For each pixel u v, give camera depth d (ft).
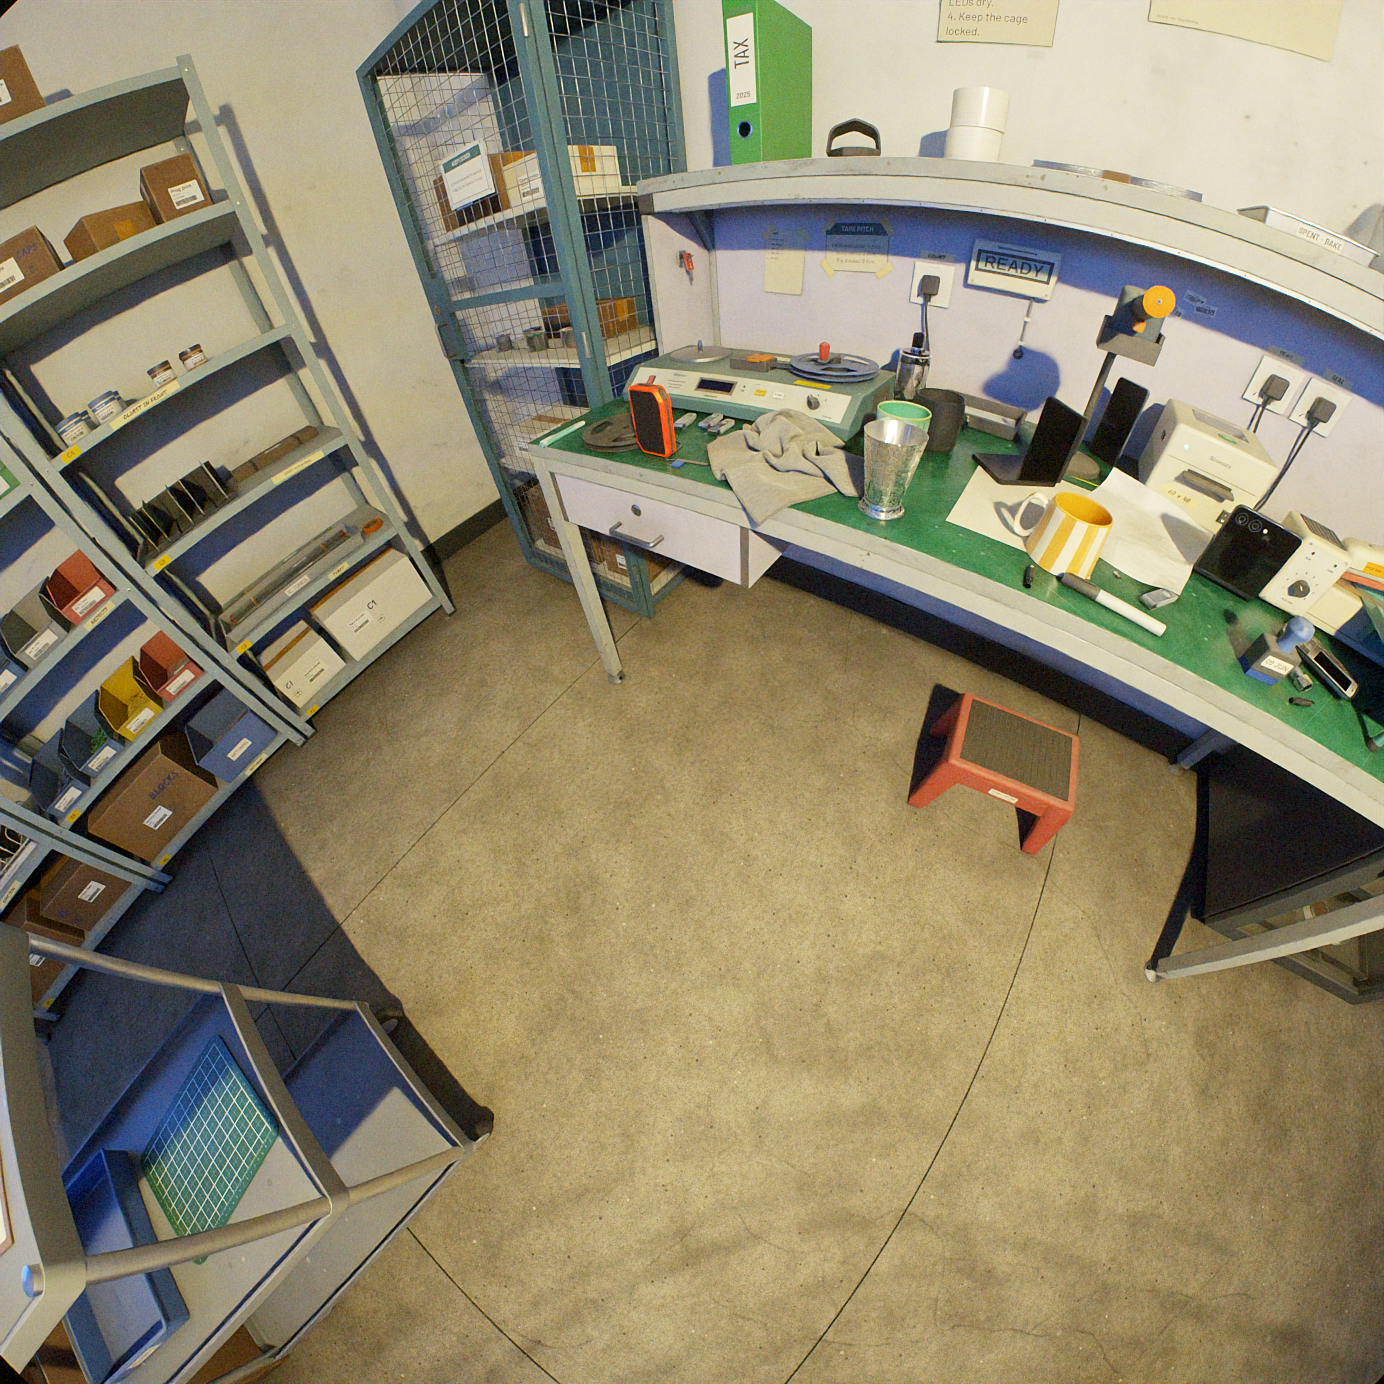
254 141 2.111
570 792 4.092
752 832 3.740
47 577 2.235
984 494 2.022
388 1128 2.050
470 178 2.244
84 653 2.964
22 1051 0.511
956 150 1.494
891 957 3.017
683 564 5.522
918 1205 1.957
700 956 3.162
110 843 3.179
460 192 2.370
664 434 2.288
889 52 1.498
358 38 2.046
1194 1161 1.643
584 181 2.423
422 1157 1.958
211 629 3.901
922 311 2.582
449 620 5.764
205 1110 1.232
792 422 2.385
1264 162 0.856
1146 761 3.674
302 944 3.229
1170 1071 2.089
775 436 2.220
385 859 3.750
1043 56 1.130
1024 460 2.205
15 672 1.925
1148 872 3.043
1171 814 3.307
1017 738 3.207
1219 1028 2.152
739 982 3.025
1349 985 1.694
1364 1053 1.534
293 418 4.028
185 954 3.066
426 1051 2.745
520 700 4.806
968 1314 1.436
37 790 2.292
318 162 2.682
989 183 1.425
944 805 3.707
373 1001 2.962
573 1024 2.894
